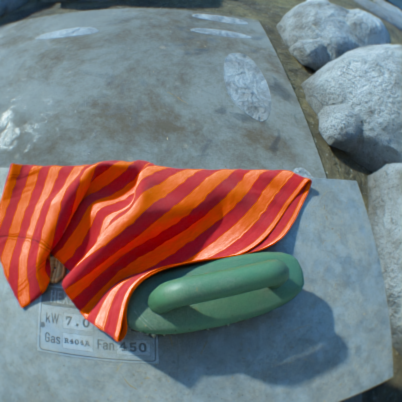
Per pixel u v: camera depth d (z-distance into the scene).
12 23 1.949
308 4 1.905
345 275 0.309
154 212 0.280
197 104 1.494
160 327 0.216
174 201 0.302
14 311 0.236
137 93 1.486
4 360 0.204
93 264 0.246
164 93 1.510
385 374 0.240
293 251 0.318
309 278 0.302
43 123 1.305
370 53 1.284
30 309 0.242
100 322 0.224
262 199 0.346
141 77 1.566
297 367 0.247
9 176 0.304
